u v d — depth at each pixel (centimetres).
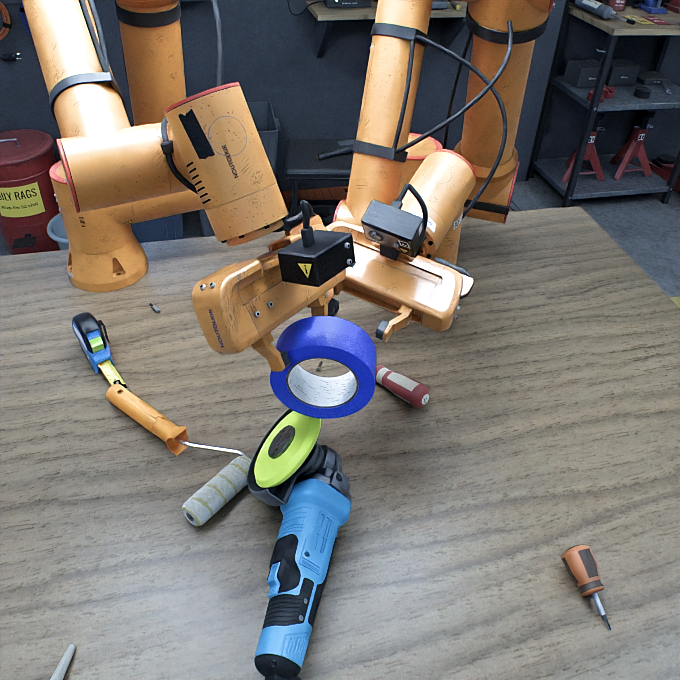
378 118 88.3
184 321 109.8
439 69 303.2
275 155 269.6
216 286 59.4
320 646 68.3
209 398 96.1
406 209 79.4
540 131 333.0
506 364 103.8
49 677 64.6
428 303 74.4
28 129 269.0
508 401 97.4
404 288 75.6
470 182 84.6
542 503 83.2
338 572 75.0
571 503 83.3
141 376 99.2
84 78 67.4
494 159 106.5
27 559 74.8
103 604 71.0
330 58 287.9
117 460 86.6
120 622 69.5
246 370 100.9
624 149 334.6
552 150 348.3
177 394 96.5
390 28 84.8
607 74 306.5
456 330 110.0
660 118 350.6
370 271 77.1
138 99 99.4
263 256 66.3
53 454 87.0
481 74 85.4
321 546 70.9
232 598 72.1
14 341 104.5
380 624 70.3
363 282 76.4
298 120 303.7
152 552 76.2
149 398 95.7
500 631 70.0
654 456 89.7
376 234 73.2
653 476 87.0
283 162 316.2
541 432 92.7
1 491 82.0
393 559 76.5
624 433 92.9
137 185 66.8
